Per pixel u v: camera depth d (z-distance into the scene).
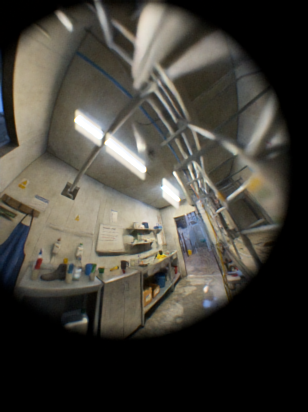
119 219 1.711
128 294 0.500
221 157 1.261
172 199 2.701
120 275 0.690
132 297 0.484
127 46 0.399
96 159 1.480
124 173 1.726
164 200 2.734
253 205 0.834
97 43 0.367
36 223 0.680
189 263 1.828
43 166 1.141
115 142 1.198
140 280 0.726
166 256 1.381
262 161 0.089
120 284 0.565
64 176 1.377
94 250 0.976
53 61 0.329
